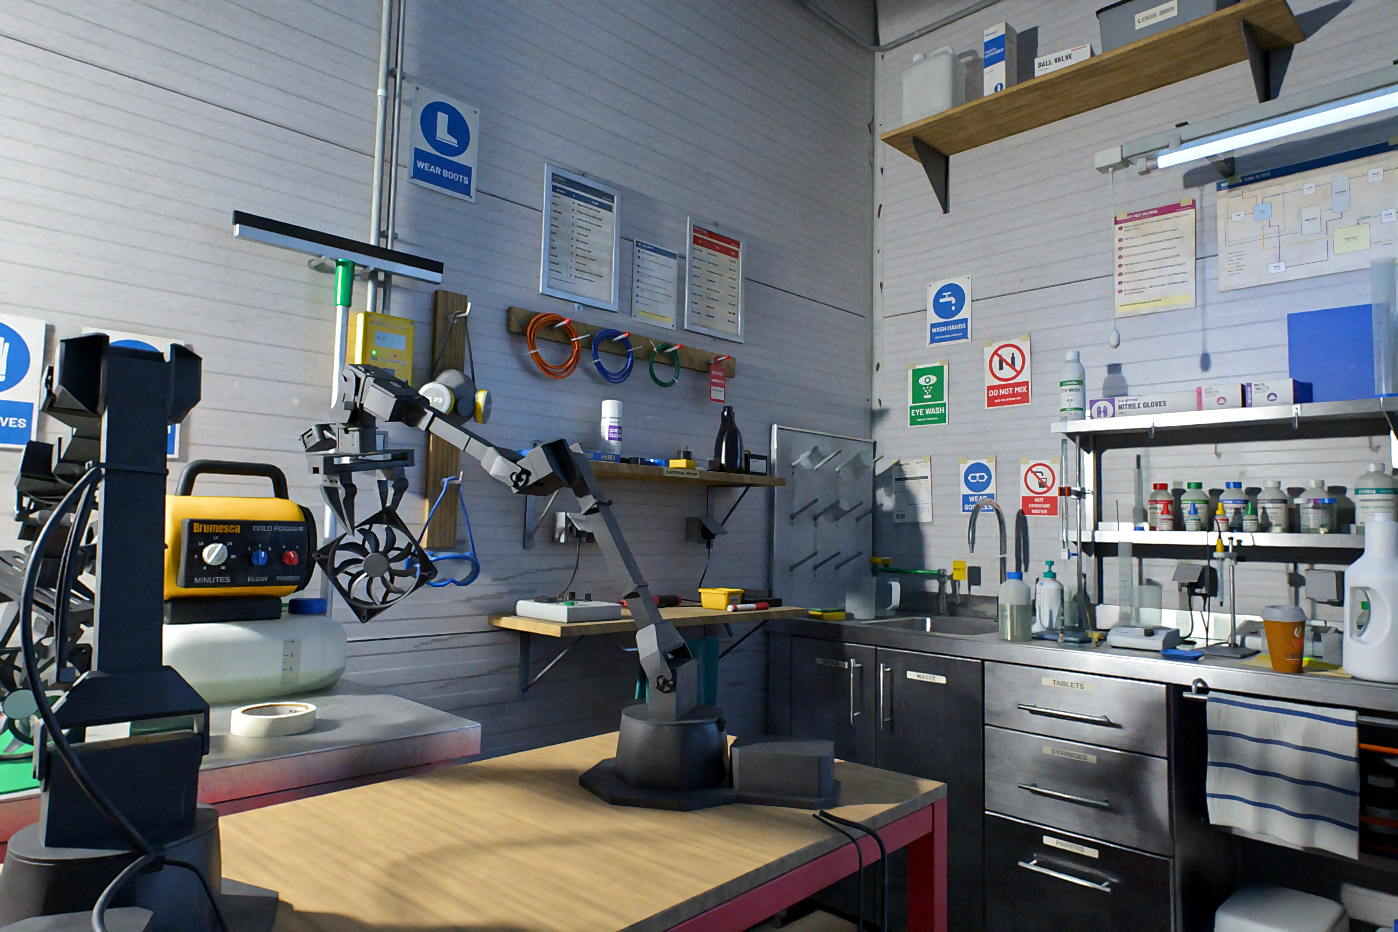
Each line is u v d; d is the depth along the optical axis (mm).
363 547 1212
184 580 1227
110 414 659
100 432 780
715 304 2513
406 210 1858
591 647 2154
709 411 2483
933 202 2943
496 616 1928
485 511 1962
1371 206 2078
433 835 840
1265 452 2200
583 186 2191
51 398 695
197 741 635
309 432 1232
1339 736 1559
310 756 1021
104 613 624
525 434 2045
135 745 610
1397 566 1585
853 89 3060
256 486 1624
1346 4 2149
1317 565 2106
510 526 2006
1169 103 2426
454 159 1940
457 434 1129
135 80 1514
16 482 857
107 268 1474
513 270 2040
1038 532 2601
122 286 1488
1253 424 2187
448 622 1887
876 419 3041
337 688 1409
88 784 532
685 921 707
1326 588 2043
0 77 1384
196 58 1584
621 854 802
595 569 2173
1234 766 1671
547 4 2142
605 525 1064
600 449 2200
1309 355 2030
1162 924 1789
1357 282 2091
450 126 1936
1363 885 2000
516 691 1999
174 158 1552
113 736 1067
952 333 2851
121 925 525
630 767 994
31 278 1400
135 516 653
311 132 1724
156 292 1523
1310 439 2134
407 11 1879
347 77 1780
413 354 1855
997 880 2043
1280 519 2069
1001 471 2698
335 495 1185
